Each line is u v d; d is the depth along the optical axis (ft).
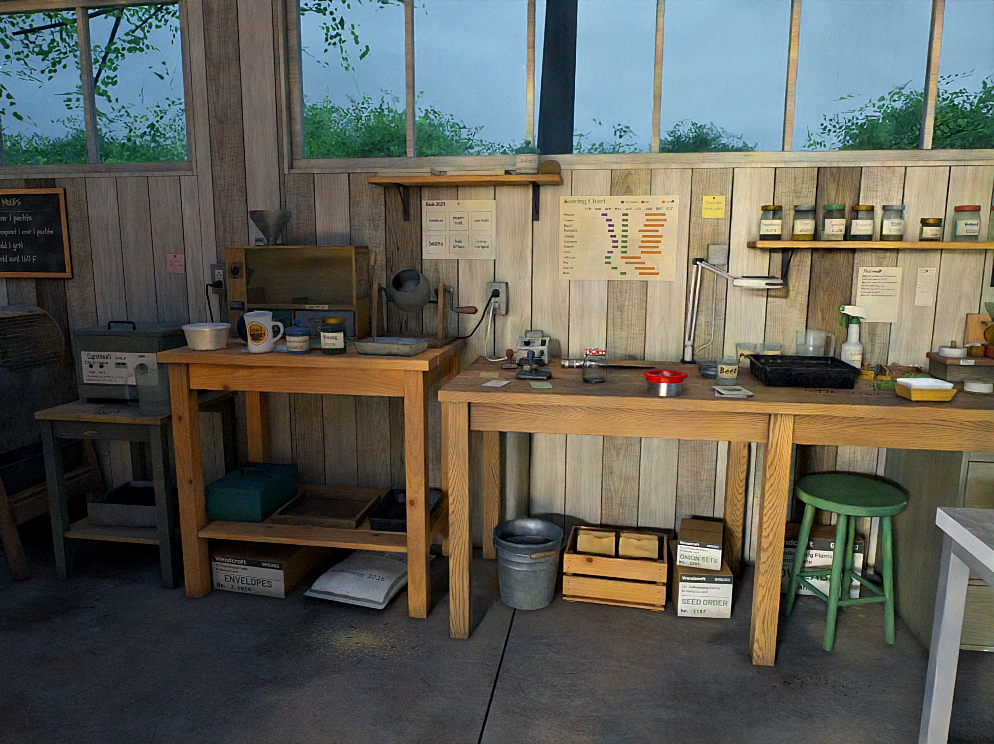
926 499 7.050
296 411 9.454
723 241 8.239
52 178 9.457
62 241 9.544
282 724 5.846
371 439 9.350
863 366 8.223
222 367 7.506
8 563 8.793
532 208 8.536
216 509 8.140
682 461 8.745
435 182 8.194
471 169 8.556
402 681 6.444
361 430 9.351
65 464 9.328
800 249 8.120
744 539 8.785
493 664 6.716
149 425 7.837
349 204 8.878
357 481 9.487
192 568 7.904
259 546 8.326
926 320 8.032
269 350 7.450
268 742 5.629
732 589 8.215
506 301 8.660
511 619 7.551
